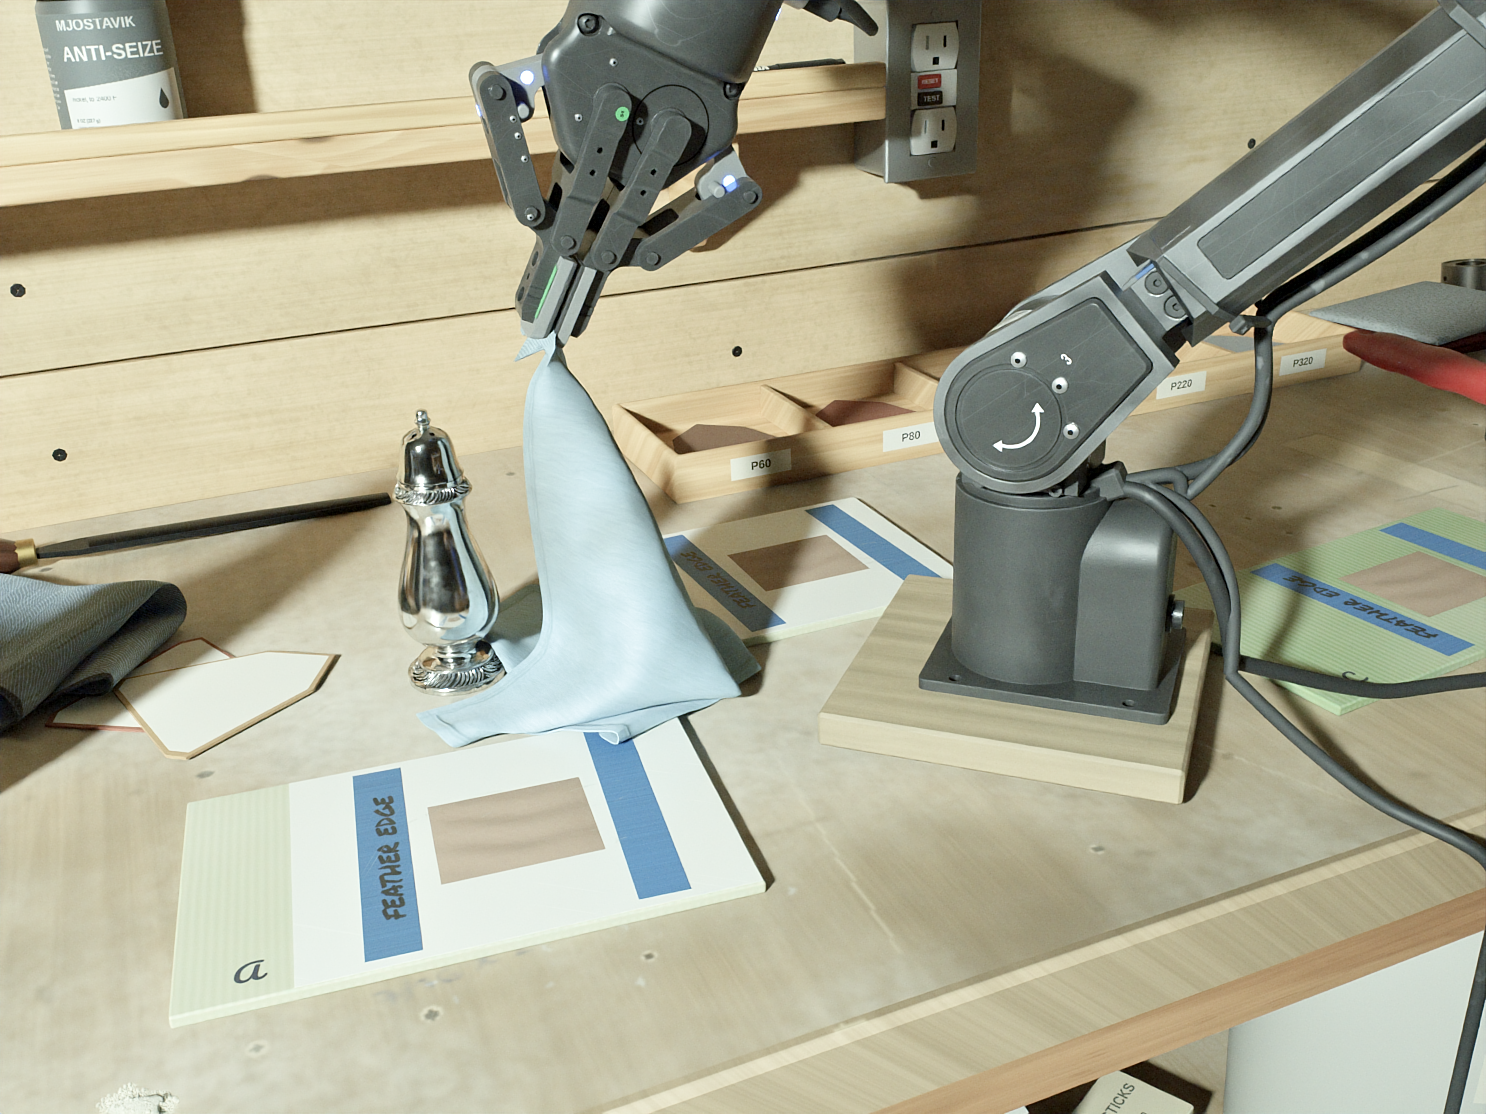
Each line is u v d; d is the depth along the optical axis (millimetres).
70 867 538
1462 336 1040
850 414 957
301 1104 424
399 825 544
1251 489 833
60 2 709
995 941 477
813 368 1032
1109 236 1091
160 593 720
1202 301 498
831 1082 445
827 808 551
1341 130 460
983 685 583
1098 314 498
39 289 815
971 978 461
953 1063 464
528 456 609
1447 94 442
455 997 463
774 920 491
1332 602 684
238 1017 459
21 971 484
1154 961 485
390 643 696
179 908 504
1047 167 1047
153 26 730
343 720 630
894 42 907
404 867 520
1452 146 451
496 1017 454
